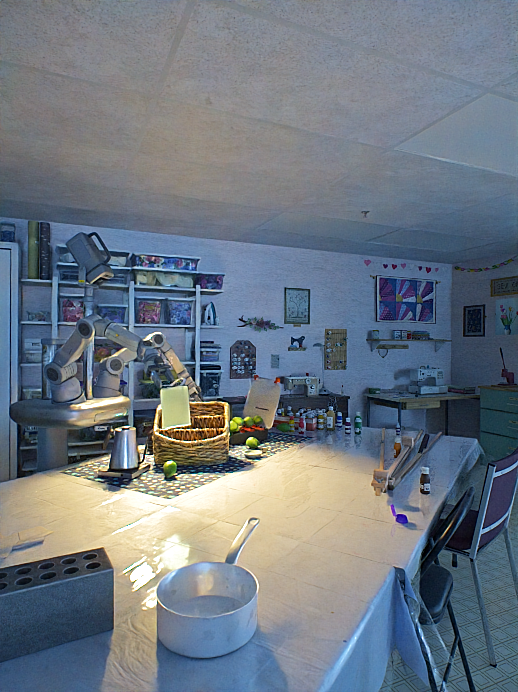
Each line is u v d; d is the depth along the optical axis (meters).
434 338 5.365
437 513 1.513
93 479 1.818
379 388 5.051
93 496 1.624
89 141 2.292
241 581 0.959
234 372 4.503
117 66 1.666
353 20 1.420
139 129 2.159
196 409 2.237
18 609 0.791
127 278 4.094
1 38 1.517
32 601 0.802
